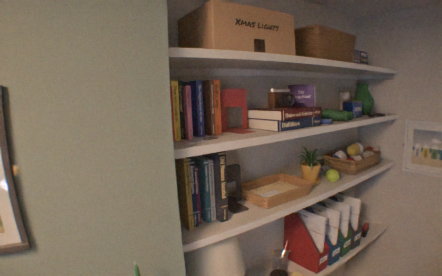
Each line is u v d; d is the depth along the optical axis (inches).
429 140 54.29
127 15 23.62
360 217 72.61
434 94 52.26
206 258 35.85
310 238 50.90
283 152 55.73
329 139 64.20
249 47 34.73
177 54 28.89
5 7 17.48
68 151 22.04
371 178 69.30
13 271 19.34
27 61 19.27
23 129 19.67
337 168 57.34
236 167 43.99
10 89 18.72
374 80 65.63
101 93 23.21
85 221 23.25
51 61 20.44
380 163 61.42
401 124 60.57
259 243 54.83
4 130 18.24
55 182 21.54
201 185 37.55
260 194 45.20
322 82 60.80
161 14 25.41
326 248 51.56
